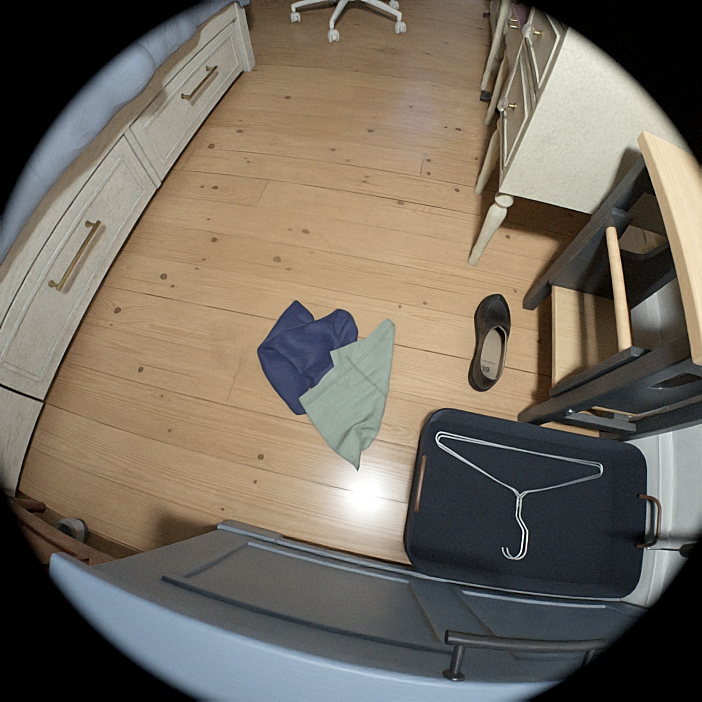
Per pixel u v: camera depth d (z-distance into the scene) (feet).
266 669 0.697
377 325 2.775
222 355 2.659
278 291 2.880
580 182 1.932
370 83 4.057
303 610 1.087
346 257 3.019
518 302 2.876
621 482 2.230
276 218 3.176
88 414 2.459
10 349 2.007
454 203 3.279
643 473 2.049
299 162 3.466
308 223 3.156
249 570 1.365
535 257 3.058
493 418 2.165
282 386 2.523
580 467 2.357
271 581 1.301
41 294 2.205
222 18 3.196
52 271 2.260
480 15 5.151
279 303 2.837
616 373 1.477
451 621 1.250
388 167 3.451
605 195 1.959
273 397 2.541
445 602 1.497
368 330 2.757
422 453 2.082
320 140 3.604
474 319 2.789
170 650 0.699
